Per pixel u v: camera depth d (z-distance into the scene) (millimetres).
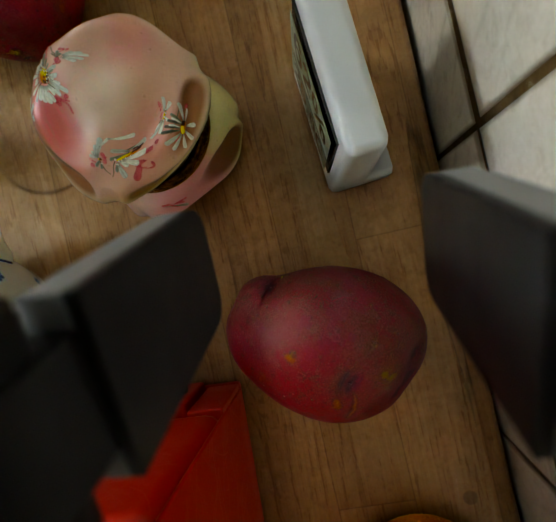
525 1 111
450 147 195
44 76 155
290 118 213
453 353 204
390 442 209
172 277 54
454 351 204
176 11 220
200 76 159
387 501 210
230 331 168
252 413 219
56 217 232
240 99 216
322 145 169
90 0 227
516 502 211
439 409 206
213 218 220
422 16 190
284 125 213
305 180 212
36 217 234
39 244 234
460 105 170
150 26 152
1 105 235
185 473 130
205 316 65
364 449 211
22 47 190
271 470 218
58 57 153
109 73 151
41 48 194
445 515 206
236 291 219
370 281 156
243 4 215
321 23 133
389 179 207
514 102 127
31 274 218
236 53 216
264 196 216
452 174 55
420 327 157
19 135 234
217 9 217
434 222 59
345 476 213
